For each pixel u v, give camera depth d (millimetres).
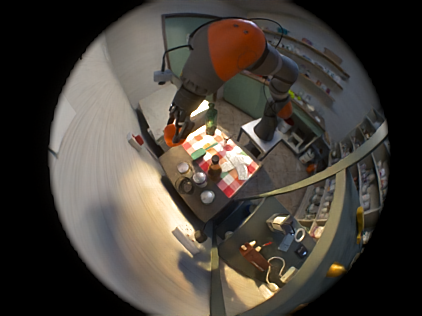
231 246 328
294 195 1306
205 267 183
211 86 166
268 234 351
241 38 73
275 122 763
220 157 605
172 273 88
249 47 89
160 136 668
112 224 72
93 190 66
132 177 256
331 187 762
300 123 1568
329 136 1083
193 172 554
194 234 296
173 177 531
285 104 513
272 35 622
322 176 156
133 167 305
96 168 97
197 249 220
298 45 482
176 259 141
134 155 378
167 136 281
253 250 258
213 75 141
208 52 101
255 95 1551
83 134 64
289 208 1209
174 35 529
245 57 111
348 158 80
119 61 317
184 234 244
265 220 387
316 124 949
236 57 108
